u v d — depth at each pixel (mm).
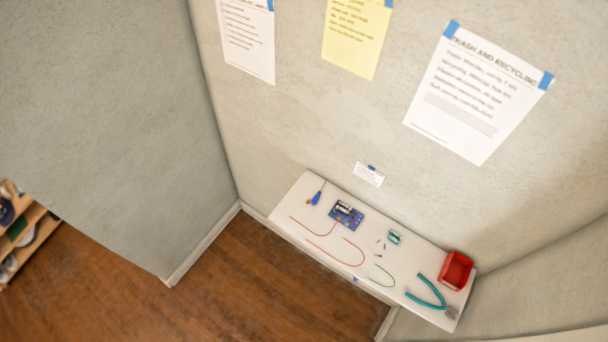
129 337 1438
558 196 515
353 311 1651
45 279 1540
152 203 1158
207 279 1704
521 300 601
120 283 1619
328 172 1030
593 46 305
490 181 620
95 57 634
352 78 666
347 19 557
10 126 499
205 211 1621
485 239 768
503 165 567
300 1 587
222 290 1675
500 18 379
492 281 805
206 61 979
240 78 934
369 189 953
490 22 394
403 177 807
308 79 755
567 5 297
